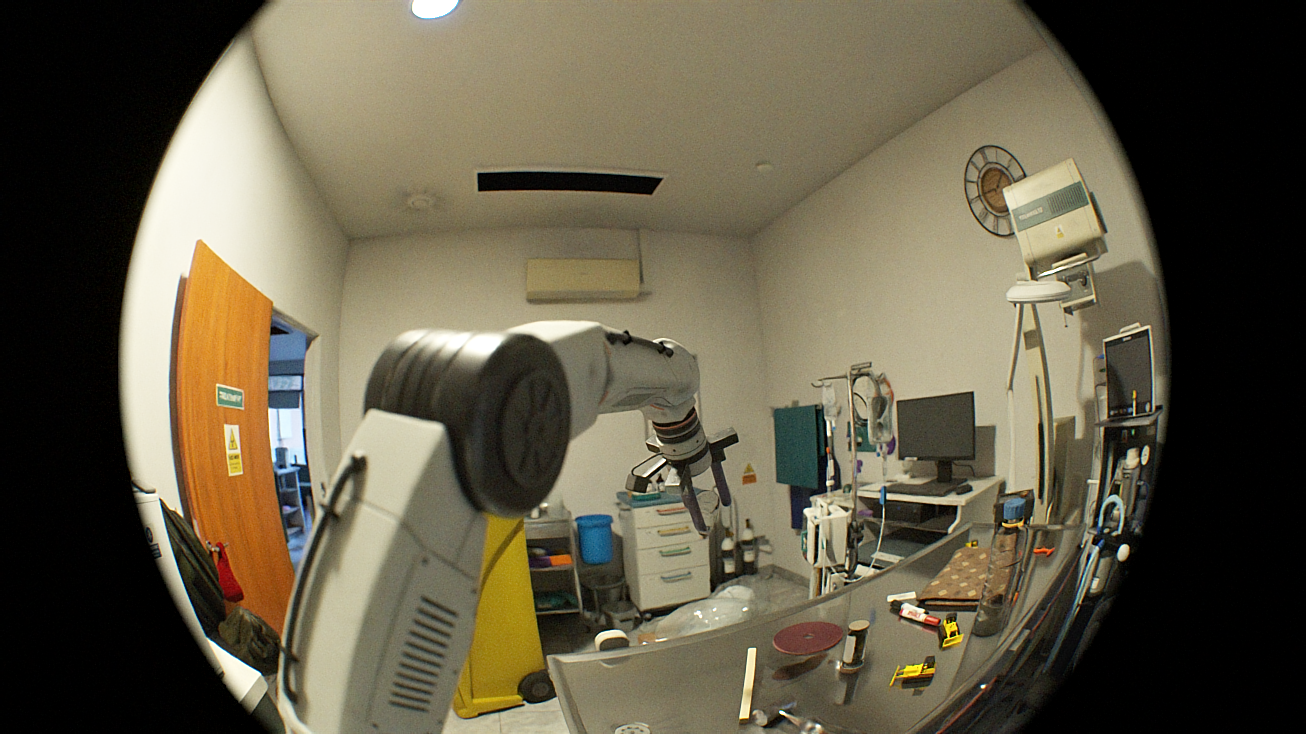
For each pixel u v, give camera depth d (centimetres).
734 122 220.4
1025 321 99.7
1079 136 71.5
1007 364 159.7
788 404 357.6
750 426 380.5
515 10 121.8
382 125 175.4
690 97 197.5
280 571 128.0
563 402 27.5
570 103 196.1
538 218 332.3
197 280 76.3
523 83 173.7
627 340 43.6
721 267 390.9
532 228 348.1
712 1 125.7
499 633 175.8
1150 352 34.7
